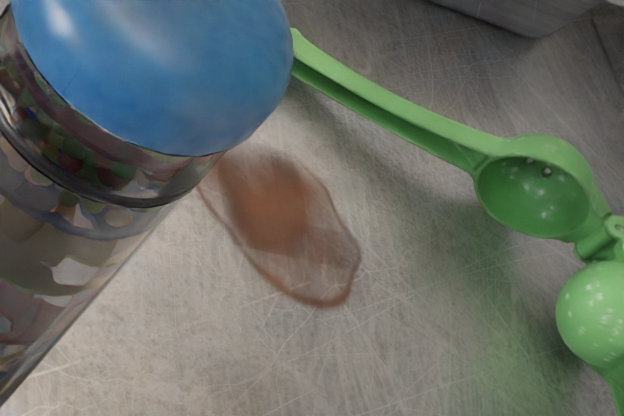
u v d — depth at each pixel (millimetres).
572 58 719
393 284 490
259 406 408
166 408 384
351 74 525
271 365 423
